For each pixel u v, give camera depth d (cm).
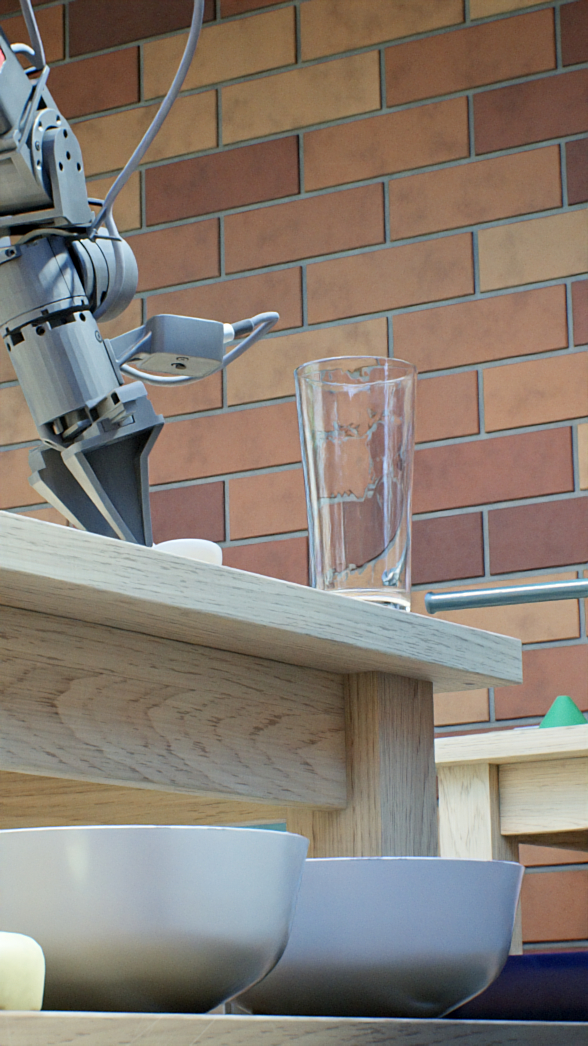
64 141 177.6
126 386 171.7
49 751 157.1
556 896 406.7
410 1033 118.4
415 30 441.4
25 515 468.4
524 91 429.2
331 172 445.9
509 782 353.3
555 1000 151.4
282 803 177.7
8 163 176.2
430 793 186.4
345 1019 114.5
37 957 103.8
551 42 428.0
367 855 181.0
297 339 444.7
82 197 179.0
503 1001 153.0
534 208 425.3
